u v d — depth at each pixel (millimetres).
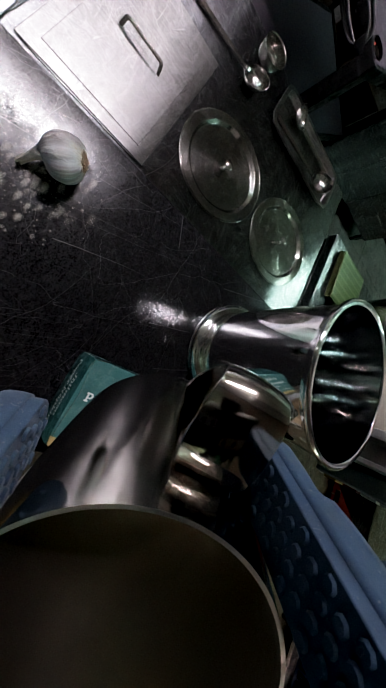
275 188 809
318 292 1055
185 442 61
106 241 365
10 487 55
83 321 353
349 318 392
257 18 721
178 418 91
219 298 499
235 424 60
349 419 400
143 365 411
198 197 629
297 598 51
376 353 399
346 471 540
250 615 77
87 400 306
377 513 672
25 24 409
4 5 393
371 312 355
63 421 291
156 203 408
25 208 307
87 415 95
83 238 347
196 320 469
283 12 1095
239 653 74
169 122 570
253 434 61
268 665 63
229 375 62
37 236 316
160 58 517
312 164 923
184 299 450
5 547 83
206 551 115
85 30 459
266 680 62
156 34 539
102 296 366
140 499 53
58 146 277
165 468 64
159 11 540
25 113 302
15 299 306
